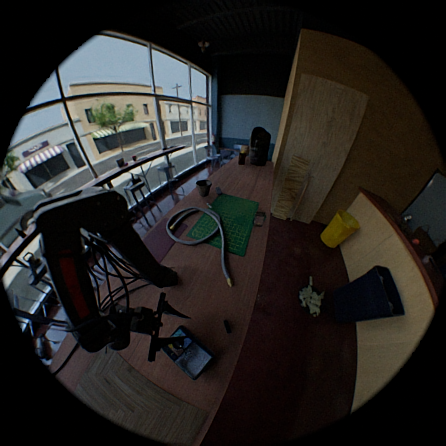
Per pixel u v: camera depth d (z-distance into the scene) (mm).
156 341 169
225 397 502
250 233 578
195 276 418
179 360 204
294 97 1033
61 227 65
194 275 421
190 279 408
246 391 541
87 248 1341
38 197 1385
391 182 994
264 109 3041
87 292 102
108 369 142
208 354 219
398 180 894
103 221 115
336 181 1549
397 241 660
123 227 159
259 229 602
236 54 1885
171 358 201
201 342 259
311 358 691
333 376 480
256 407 413
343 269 1421
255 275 428
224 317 320
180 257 472
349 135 992
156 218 2150
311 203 1906
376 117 643
